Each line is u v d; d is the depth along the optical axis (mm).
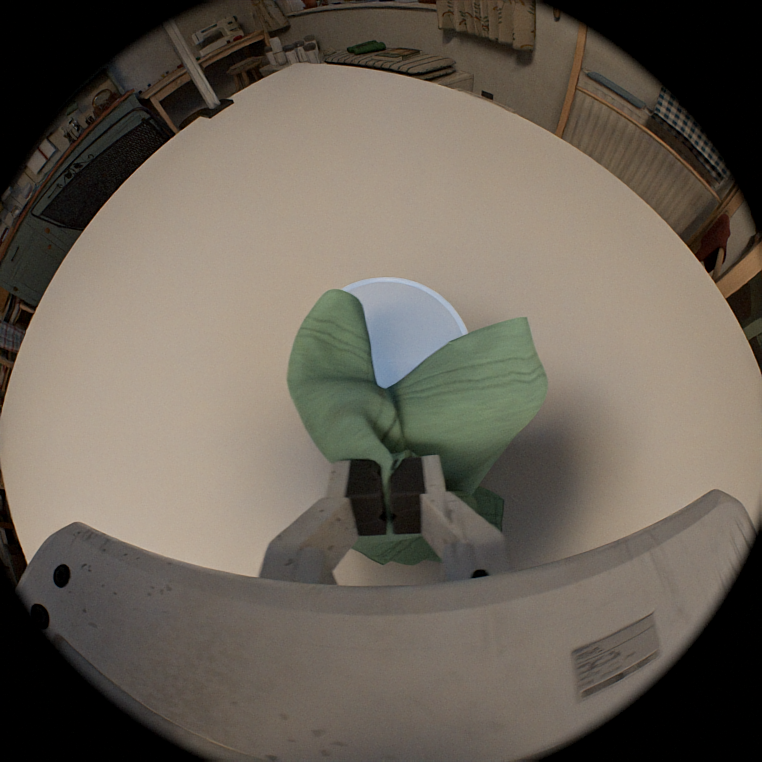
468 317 223
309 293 245
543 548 178
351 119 304
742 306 472
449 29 593
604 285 213
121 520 225
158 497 225
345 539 78
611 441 186
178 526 216
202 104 1498
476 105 290
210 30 731
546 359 208
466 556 55
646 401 187
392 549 184
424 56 734
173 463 229
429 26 621
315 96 338
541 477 191
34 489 260
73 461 251
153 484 228
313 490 210
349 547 81
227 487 219
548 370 206
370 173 271
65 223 781
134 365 260
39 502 252
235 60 1283
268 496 213
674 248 209
